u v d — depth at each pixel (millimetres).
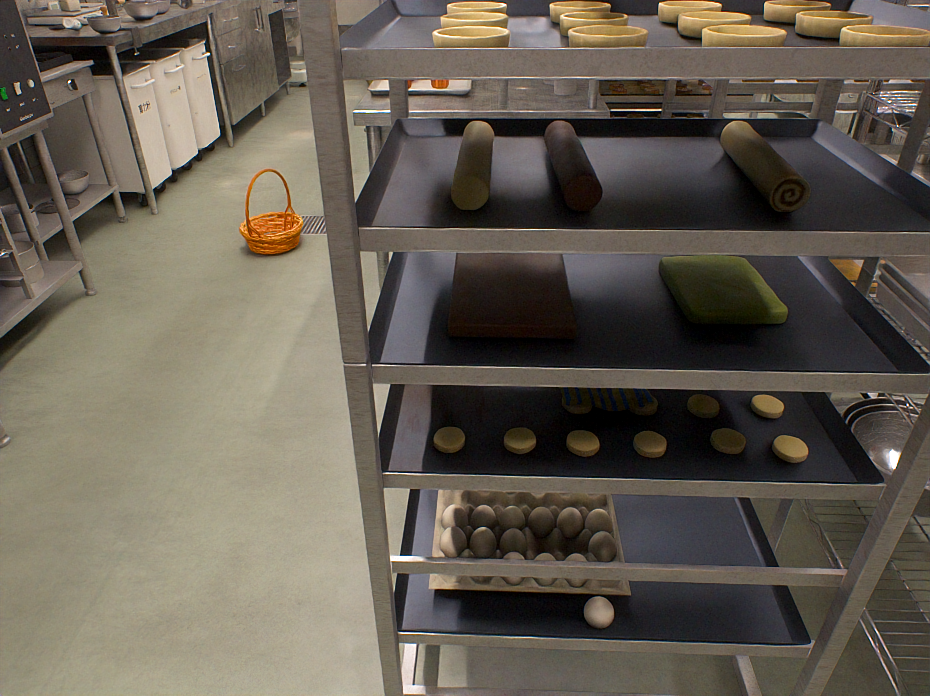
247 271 2900
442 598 1035
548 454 850
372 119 1791
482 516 1102
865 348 765
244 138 4661
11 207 2864
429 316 837
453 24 693
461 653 1386
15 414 2075
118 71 3100
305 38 517
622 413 918
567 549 1096
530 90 1966
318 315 2572
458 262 915
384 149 849
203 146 4137
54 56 2949
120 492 1787
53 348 2394
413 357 760
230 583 1538
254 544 1633
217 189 3786
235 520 1699
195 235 3237
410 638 967
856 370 729
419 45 681
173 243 3160
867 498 780
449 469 829
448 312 845
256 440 1959
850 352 759
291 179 3916
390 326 818
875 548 789
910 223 675
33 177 3415
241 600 1499
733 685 1322
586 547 1086
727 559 1091
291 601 1496
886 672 1227
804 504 1724
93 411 2083
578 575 876
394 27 795
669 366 739
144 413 2072
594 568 868
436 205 731
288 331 2475
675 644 946
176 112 3747
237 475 1837
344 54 546
